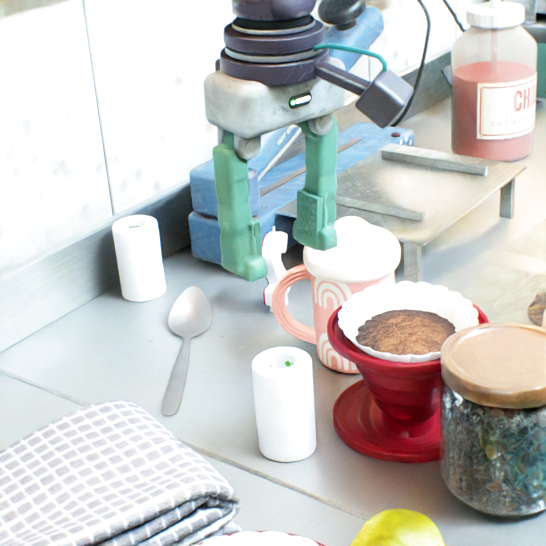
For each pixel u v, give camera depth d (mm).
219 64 692
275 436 779
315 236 738
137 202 1101
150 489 653
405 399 769
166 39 1084
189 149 1150
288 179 1153
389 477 764
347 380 887
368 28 1184
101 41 1011
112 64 1030
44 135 978
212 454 806
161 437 709
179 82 1112
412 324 800
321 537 710
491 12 1259
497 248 1098
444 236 1135
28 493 671
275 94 650
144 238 1017
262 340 958
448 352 706
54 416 868
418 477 762
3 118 935
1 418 871
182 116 1130
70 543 610
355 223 859
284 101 657
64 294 1022
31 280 983
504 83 1268
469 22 1277
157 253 1034
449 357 700
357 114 1387
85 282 1042
